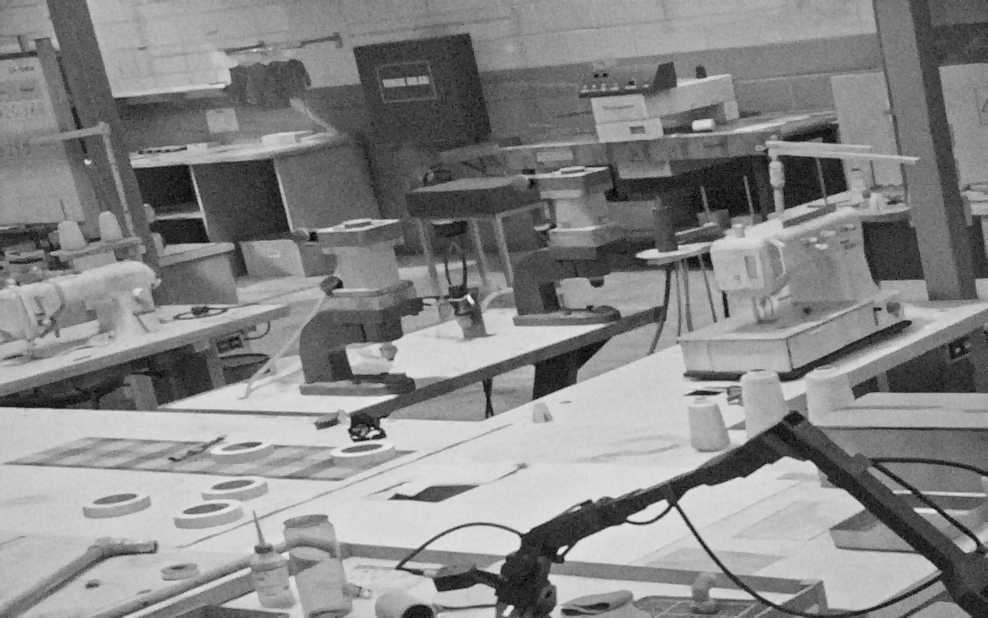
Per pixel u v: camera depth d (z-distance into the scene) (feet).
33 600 10.816
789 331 14.060
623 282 32.845
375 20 38.395
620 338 28.065
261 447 13.571
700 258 16.237
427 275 36.517
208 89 41.377
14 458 14.638
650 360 15.345
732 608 9.037
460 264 37.364
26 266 26.431
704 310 29.368
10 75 24.813
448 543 10.928
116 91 42.890
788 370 13.956
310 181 38.389
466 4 37.077
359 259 14.999
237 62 40.698
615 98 32.551
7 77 24.854
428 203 29.034
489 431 13.476
